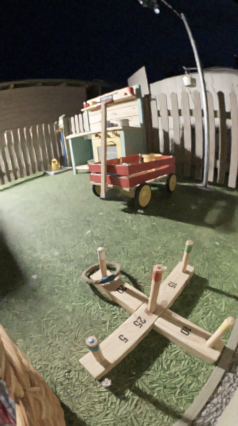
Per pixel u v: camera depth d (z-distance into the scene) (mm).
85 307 465
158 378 259
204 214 879
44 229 922
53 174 2491
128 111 1564
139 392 237
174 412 175
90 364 287
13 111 2518
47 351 342
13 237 884
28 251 747
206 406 162
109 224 887
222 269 504
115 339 338
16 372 123
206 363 256
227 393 166
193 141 2151
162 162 1062
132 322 373
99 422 180
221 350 249
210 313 374
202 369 247
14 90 2282
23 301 491
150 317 378
